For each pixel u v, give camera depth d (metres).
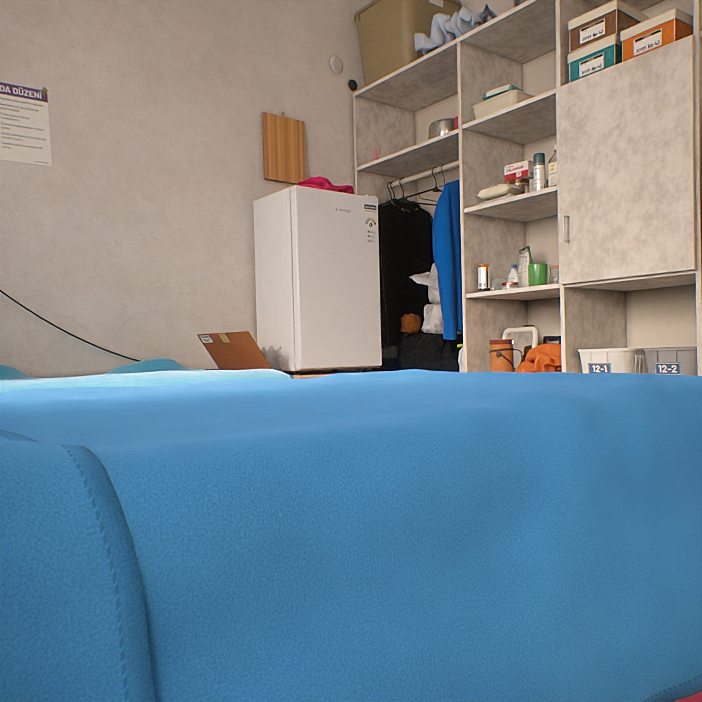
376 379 1.540
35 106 2.692
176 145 3.051
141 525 0.408
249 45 3.290
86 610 0.374
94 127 2.831
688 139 2.230
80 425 0.678
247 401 0.952
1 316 2.607
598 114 2.482
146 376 2.039
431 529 0.538
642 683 0.629
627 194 2.398
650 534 0.709
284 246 3.034
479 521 0.577
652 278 2.385
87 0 2.825
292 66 3.441
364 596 0.491
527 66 3.289
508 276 2.985
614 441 0.715
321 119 3.549
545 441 0.665
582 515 0.647
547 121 2.979
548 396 0.728
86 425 0.676
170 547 0.412
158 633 0.401
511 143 3.254
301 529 0.471
